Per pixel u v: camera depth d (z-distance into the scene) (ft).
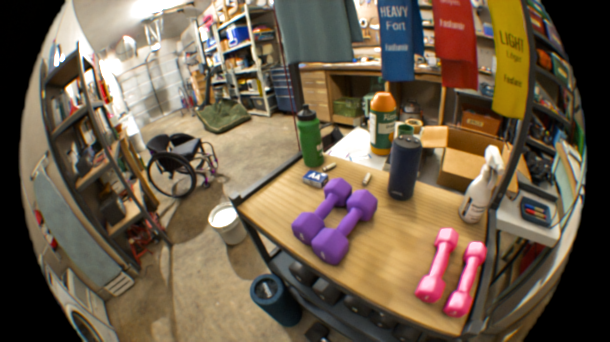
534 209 1.088
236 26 10.384
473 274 0.758
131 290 3.216
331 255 1.111
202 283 3.666
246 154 8.651
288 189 1.985
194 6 11.415
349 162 2.213
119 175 3.275
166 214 5.869
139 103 19.645
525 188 1.380
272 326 2.814
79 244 2.038
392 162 1.486
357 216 1.372
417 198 1.566
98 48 8.506
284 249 1.489
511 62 0.561
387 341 1.353
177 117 19.200
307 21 1.352
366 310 1.533
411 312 0.818
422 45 1.025
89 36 5.490
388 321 1.378
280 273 2.325
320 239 1.182
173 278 3.742
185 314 2.946
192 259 4.259
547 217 0.879
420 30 0.981
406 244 1.228
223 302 3.271
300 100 2.190
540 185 1.190
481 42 4.550
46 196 1.245
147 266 3.979
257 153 8.556
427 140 2.015
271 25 11.055
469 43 0.731
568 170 0.654
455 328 0.607
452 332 0.595
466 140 2.022
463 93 4.964
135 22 9.156
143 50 17.742
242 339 2.578
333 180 1.672
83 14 2.768
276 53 12.096
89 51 6.618
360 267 1.168
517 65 0.543
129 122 13.686
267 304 2.024
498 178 1.252
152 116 21.567
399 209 1.514
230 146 9.700
